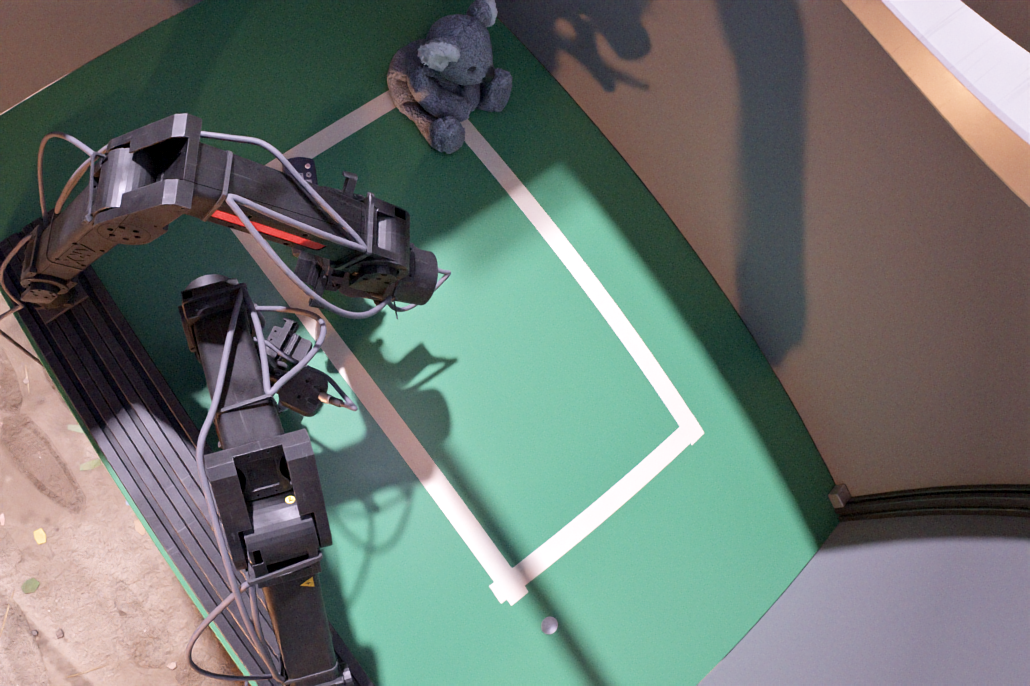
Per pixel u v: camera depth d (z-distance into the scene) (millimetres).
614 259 1039
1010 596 545
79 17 1026
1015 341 556
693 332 1009
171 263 1045
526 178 1072
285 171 1055
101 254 764
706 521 939
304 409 829
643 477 958
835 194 710
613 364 1000
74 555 1757
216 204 615
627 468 962
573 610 916
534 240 1047
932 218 581
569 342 1009
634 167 1069
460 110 1049
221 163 620
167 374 1005
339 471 970
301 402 831
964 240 557
